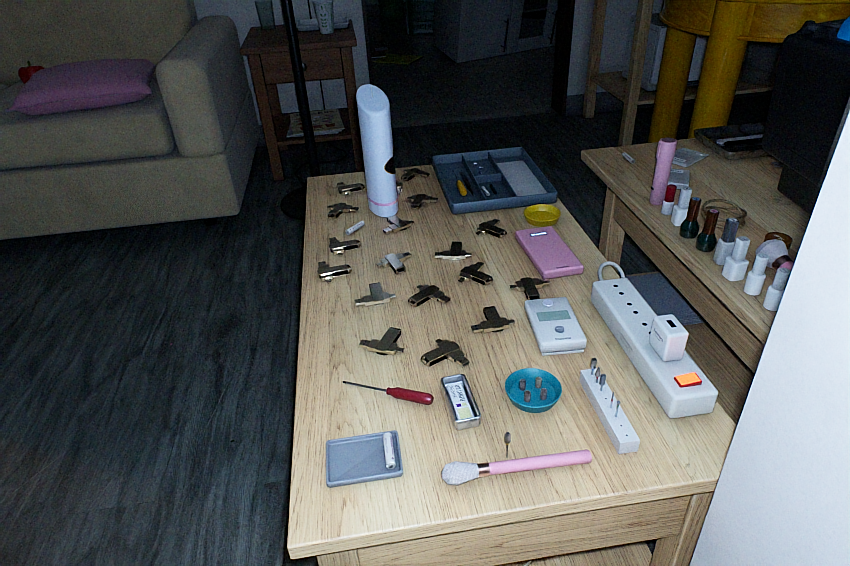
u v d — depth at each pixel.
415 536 0.590
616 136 2.646
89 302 1.747
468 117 2.968
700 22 1.463
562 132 2.724
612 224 1.378
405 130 2.855
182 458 1.241
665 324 0.694
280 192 2.329
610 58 2.788
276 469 1.204
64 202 1.906
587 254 0.983
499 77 3.546
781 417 0.456
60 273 1.894
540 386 0.723
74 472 1.227
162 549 1.071
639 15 2.240
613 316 0.791
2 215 1.901
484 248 1.016
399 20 5.224
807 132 0.955
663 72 1.861
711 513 0.574
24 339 1.613
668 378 0.680
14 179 1.845
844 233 0.376
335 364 0.785
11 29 2.173
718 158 1.281
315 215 1.153
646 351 0.720
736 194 1.136
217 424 1.316
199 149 1.878
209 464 1.224
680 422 0.674
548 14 3.965
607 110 2.927
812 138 0.945
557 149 2.556
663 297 1.392
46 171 1.853
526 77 3.515
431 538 0.639
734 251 0.884
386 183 1.091
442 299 0.886
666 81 1.863
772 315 0.826
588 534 0.679
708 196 1.135
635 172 1.244
